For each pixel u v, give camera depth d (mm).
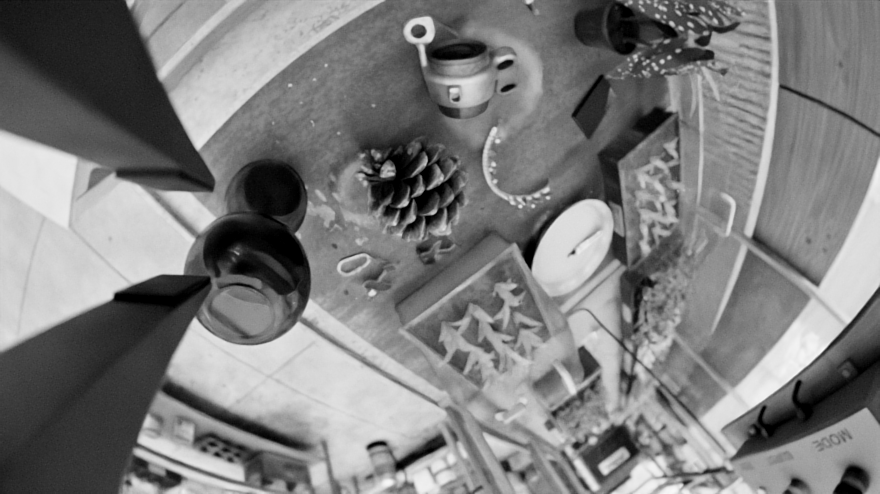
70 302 797
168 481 844
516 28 329
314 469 2253
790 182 343
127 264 903
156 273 988
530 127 416
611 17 291
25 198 153
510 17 318
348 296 452
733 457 260
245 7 197
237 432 1422
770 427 193
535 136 427
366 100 321
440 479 2264
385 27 282
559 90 399
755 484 200
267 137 299
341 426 1999
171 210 288
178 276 73
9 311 544
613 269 720
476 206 454
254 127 287
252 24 232
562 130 438
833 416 79
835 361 100
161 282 62
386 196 308
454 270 479
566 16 337
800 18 142
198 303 67
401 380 621
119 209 795
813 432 99
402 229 321
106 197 744
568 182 498
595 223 574
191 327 1178
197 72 232
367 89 315
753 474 203
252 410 1603
